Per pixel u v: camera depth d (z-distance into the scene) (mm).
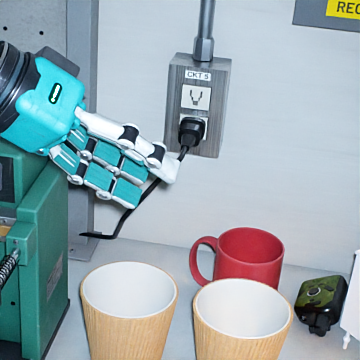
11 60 607
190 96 951
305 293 971
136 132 646
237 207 1070
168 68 987
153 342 826
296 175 1029
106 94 1021
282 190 1044
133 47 981
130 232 1124
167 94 957
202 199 1074
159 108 1017
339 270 1091
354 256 1075
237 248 989
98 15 952
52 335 912
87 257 1062
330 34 927
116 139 644
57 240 865
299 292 986
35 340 856
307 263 1095
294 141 1005
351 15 872
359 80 948
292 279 1055
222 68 933
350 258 1077
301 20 886
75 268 1046
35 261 801
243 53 958
